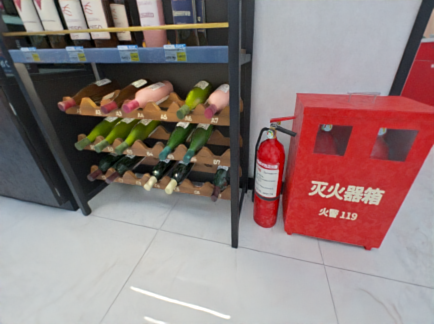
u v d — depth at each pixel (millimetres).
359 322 559
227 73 825
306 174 665
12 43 615
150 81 870
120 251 767
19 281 669
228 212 949
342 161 614
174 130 792
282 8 701
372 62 709
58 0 592
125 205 999
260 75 821
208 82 796
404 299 610
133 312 586
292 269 697
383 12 642
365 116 535
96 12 541
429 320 562
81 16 569
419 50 2071
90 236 831
